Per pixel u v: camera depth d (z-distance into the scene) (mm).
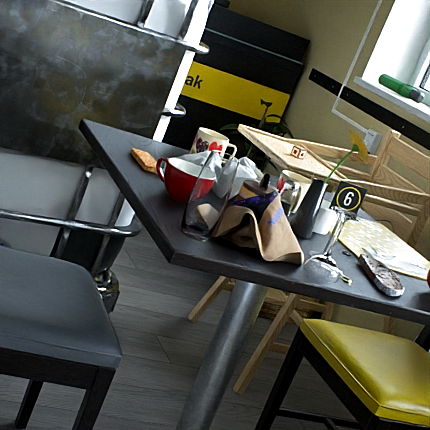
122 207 2970
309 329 2434
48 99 2642
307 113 4380
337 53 4267
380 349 2425
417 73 4066
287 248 1810
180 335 3231
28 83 2593
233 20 4238
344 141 4031
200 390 2184
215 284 3357
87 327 1870
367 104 3917
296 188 2093
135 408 2625
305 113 4397
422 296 1915
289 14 4797
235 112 4412
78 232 2918
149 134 2858
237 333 2138
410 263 2116
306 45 4400
